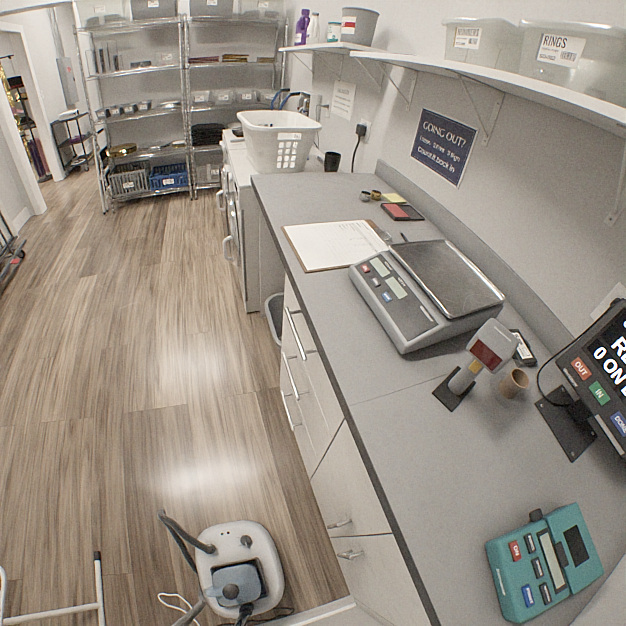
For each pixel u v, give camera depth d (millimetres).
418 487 400
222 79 2375
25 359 1340
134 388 1373
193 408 1355
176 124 2562
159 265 2070
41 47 2208
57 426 1130
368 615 607
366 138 1345
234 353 1616
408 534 347
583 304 536
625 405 345
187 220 2547
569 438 453
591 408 399
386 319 601
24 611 554
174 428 1266
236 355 1608
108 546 827
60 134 3087
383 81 1091
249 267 1568
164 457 1159
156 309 1769
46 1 1239
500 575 274
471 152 780
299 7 1707
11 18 1591
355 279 695
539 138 549
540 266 646
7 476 884
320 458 844
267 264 1532
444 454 441
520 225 684
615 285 448
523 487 392
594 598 241
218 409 1372
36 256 2022
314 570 904
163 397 1369
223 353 1606
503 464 426
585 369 421
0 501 799
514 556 277
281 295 1596
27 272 1867
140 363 1483
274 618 749
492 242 796
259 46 2223
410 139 1047
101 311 1696
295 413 1115
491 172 733
